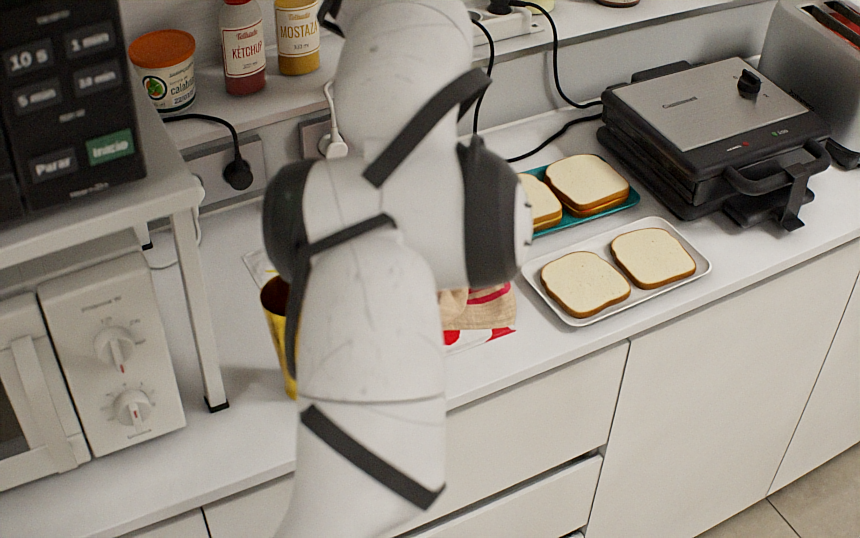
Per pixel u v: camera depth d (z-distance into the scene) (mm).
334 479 703
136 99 1006
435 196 770
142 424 1051
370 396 696
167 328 1265
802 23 1538
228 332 1263
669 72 1574
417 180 776
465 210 764
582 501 1585
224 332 1263
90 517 1048
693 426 1617
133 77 1037
